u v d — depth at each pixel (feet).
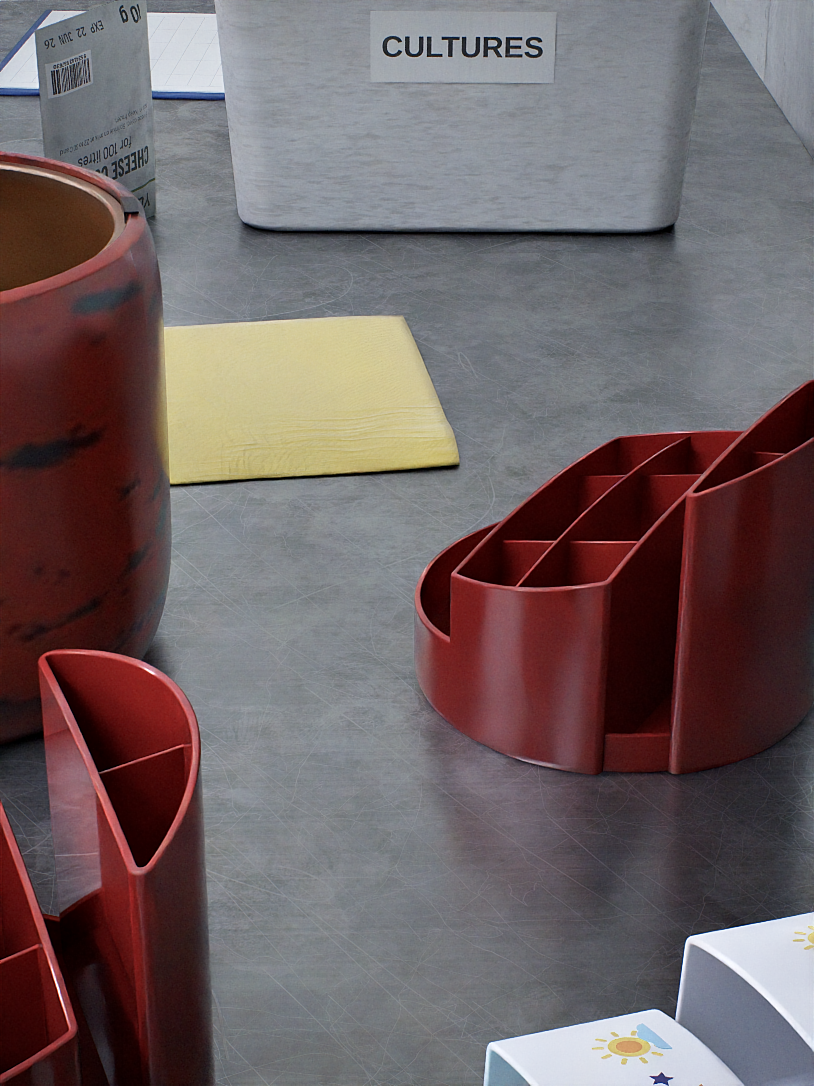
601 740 2.327
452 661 2.392
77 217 2.504
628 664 2.341
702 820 2.274
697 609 2.257
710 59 5.260
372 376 3.259
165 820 1.829
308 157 4.066
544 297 3.579
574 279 3.652
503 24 3.935
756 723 2.361
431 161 4.071
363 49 3.960
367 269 3.687
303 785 2.326
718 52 5.317
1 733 2.354
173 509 2.895
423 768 2.356
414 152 4.062
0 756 2.371
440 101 4.011
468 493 2.943
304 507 2.903
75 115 3.927
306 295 3.579
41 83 3.841
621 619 2.292
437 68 3.977
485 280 3.645
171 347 3.352
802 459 2.242
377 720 2.441
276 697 2.482
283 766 2.358
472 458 3.039
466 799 2.305
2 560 2.245
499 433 3.112
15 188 2.548
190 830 1.696
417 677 2.502
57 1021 1.684
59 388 2.210
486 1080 1.402
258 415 3.140
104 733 1.923
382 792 2.316
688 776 2.346
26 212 2.556
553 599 2.264
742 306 3.551
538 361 3.343
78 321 2.209
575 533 2.397
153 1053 1.714
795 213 4.276
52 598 2.300
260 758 2.371
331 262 3.715
